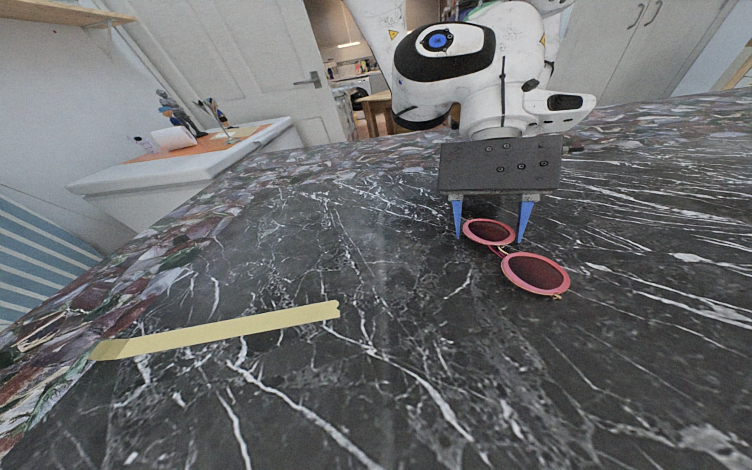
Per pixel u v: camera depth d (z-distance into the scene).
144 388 0.214
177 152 0.976
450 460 0.147
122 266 0.391
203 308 0.283
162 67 1.320
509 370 0.182
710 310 0.195
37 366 0.254
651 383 0.162
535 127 0.284
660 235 0.268
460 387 0.177
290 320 0.249
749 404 0.147
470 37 0.245
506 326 0.210
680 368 0.167
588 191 0.359
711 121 0.505
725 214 0.279
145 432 0.185
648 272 0.232
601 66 1.701
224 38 1.194
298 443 0.165
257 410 0.186
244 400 0.193
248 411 0.186
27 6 0.769
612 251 0.260
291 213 0.448
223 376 0.212
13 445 0.194
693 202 0.304
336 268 0.305
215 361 0.225
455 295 0.244
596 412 0.155
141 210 0.888
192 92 1.419
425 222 0.358
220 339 0.243
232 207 0.518
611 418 0.151
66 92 0.951
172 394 0.206
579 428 0.150
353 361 0.205
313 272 0.305
